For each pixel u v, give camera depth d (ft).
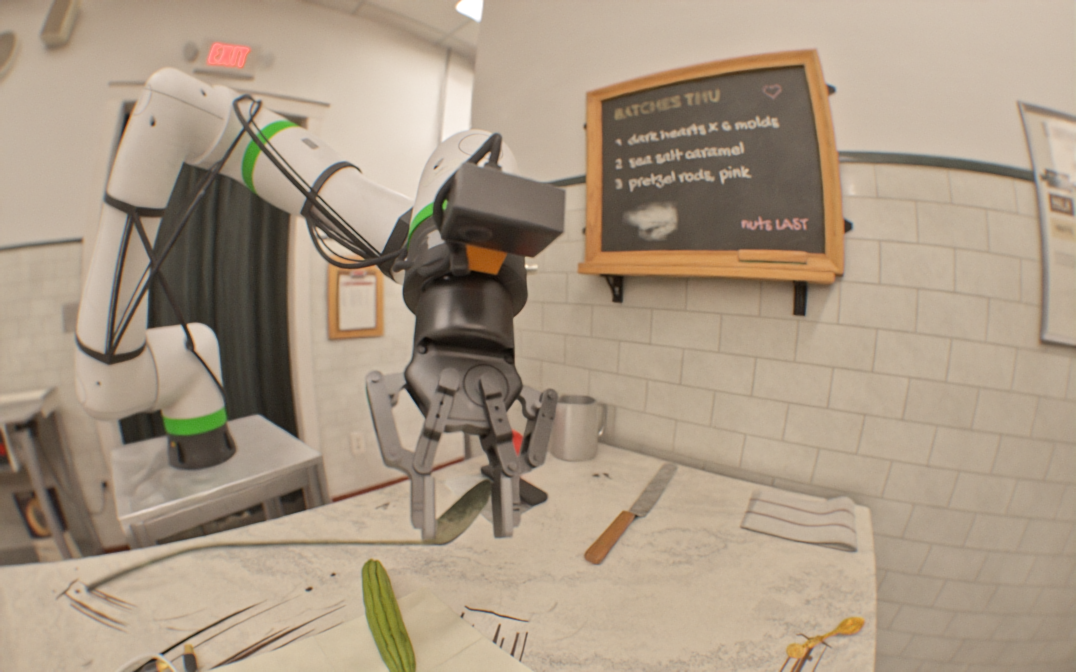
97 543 2.543
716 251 2.187
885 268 1.527
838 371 1.772
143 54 2.477
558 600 1.236
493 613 1.151
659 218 2.444
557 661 0.941
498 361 0.886
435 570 1.372
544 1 2.864
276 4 3.850
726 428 2.272
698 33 2.020
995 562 0.884
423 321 0.832
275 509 2.650
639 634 1.041
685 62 2.139
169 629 0.658
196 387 1.620
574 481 2.232
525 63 3.111
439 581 1.307
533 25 2.992
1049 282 0.723
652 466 2.423
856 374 1.696
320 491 2.106
